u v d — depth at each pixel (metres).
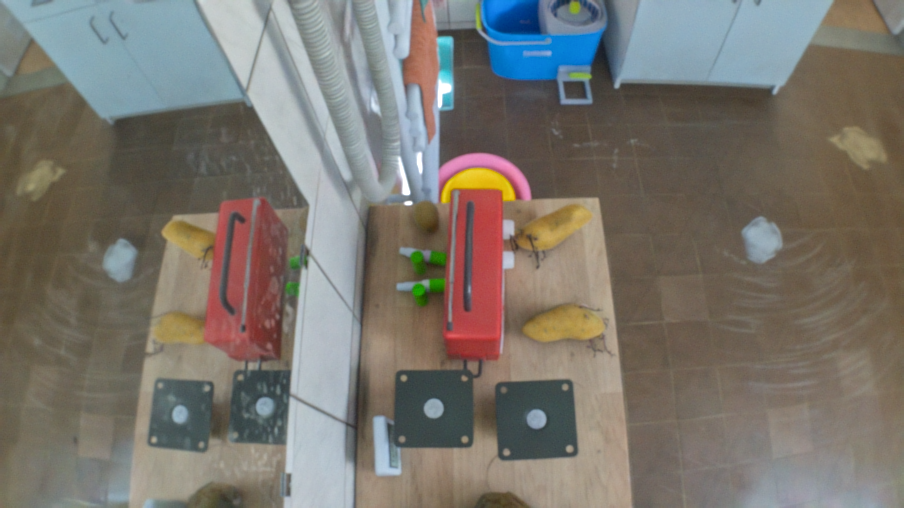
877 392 1.459
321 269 0.616
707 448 1.442
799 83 2.008
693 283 1.661
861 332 1.548
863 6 2.243
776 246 1.696
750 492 1.374
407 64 0.844
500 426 0.645
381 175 0.747
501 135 1.932
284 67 0.493
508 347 0.774
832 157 1.845
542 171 1.860
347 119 0.536
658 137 1.903
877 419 1.421
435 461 0.710
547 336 0.743
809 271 1.653
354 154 0.586
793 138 1.886
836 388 1.479
